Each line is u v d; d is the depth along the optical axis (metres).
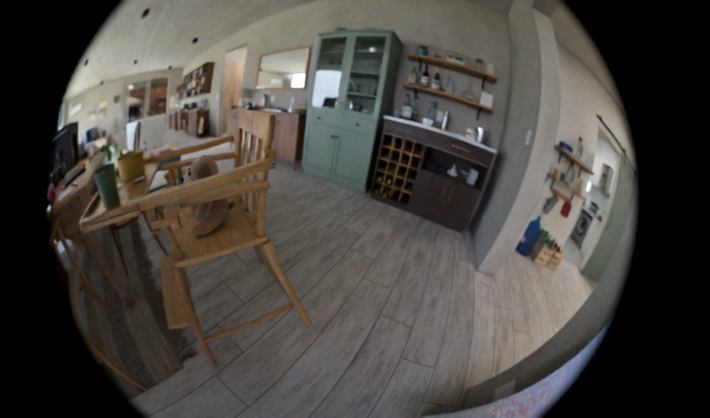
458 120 1.776
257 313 0.806
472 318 0.863
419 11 1.415
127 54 1.213
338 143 2.214
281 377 0.529
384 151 2.085
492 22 0.994
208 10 1.503
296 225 1.566
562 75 0.683
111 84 1.897
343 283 1.104
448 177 1.728
